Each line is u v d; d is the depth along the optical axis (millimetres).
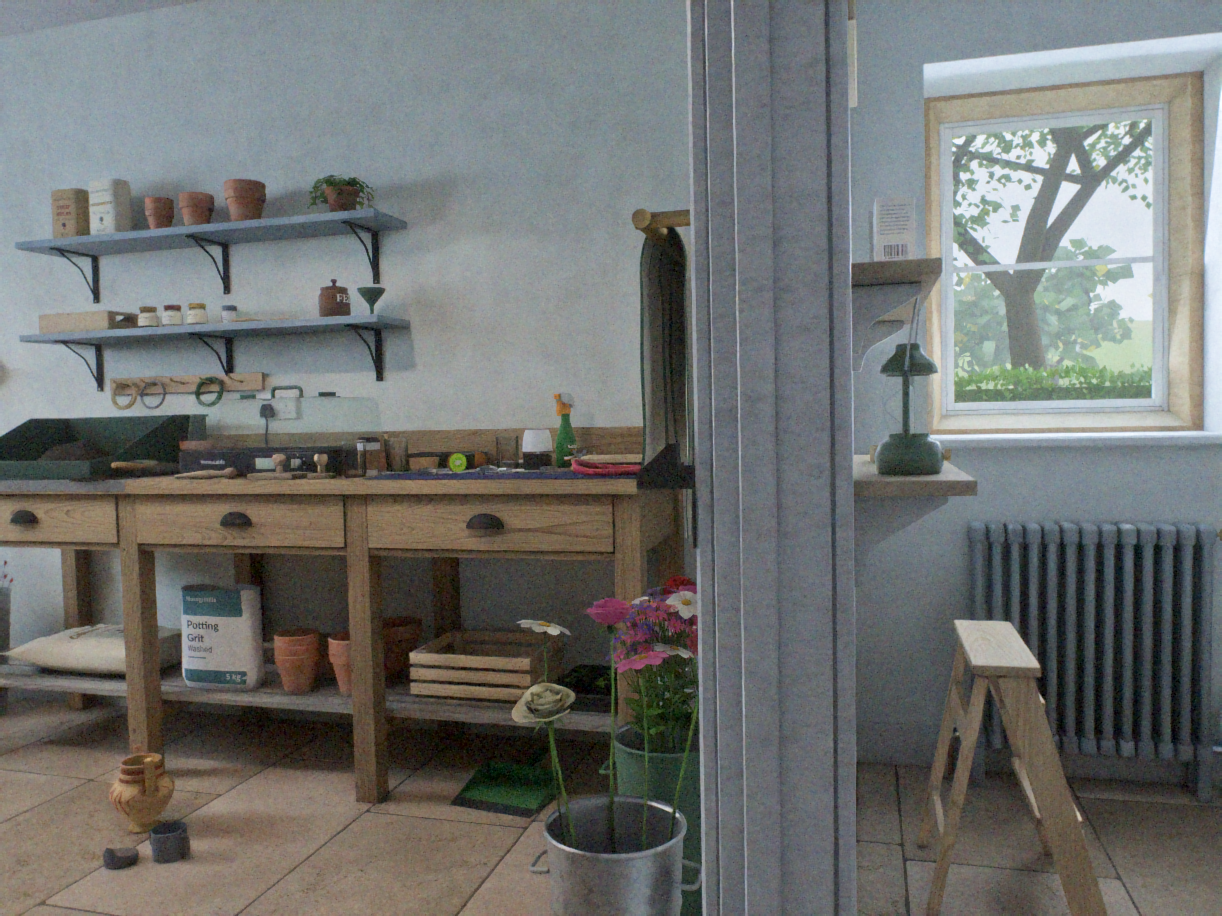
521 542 2373
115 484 2668
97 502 2717
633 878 1103
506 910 1965
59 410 3474
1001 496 2623
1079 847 1788
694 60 815
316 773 2759
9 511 2806
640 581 2300
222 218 3245
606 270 2891
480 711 2544
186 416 3139
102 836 2355
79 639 2988
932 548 2679
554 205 2925
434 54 3005
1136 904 1924
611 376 2905
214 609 2780
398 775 2731
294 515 2544
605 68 2860
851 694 809
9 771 2814
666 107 2816
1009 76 2725
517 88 2937
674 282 1157
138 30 3298
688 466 839
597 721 2439
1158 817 2327
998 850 2178
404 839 2311
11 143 3471
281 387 2878
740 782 829
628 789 1459
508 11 2932
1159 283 2836
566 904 1131
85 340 3241
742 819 830
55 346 3464
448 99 3000
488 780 2670
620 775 1478
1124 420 2827
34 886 2100
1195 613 2450
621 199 2867
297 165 3157
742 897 834
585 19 2868
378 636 2542
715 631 838
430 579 3104
